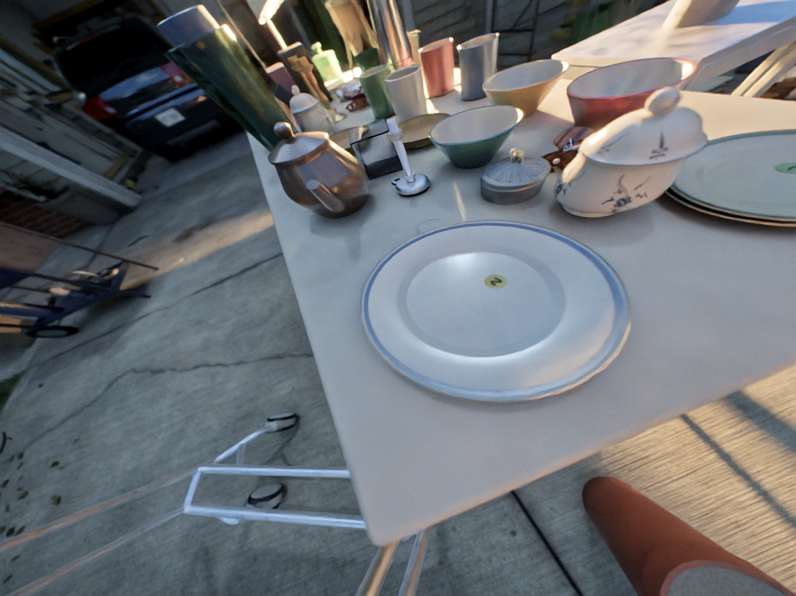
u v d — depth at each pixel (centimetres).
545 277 19.5
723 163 22.2
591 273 17.8
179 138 316.4
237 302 137.8
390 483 16.0
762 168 20.8
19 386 147.3
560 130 34.1
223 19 555.2
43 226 285.9
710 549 34.3
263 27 131.2
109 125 284.8
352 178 29.7
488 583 55.0
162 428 102.4
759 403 59.9
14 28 389.2
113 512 87.3
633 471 59.0
